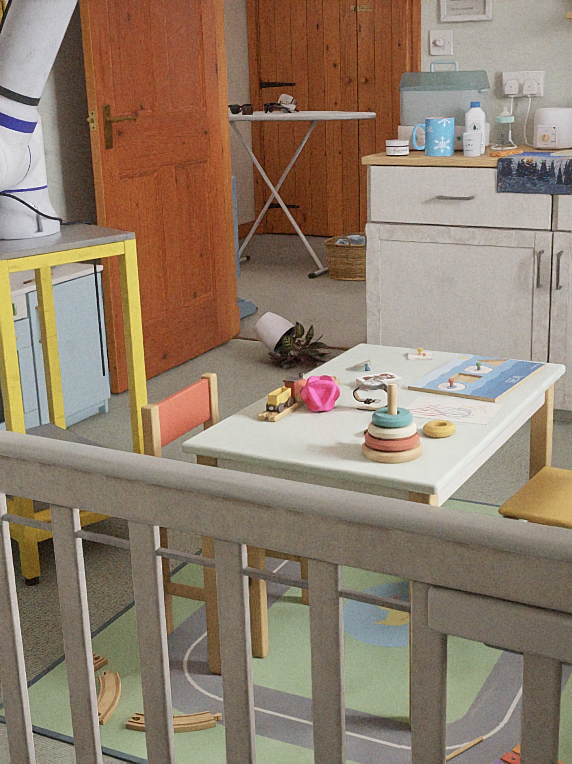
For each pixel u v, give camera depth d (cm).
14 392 250.2
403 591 254.0
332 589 75.6
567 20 378.2
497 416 217.0
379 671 221.8
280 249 700.9
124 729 205.5
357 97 701.9
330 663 77.4
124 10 390.4
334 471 193.3
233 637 81.1
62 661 229.4
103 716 208.2
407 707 209.3
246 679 81.7
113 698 214.0
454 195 358.0
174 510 79.7
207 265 459.0
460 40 397.9
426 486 185.2
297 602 250.6
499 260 356.5
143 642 85.8
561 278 347.8
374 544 72.1
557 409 365.5
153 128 411.7
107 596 257.4
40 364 354.1
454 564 69.5
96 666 225.3
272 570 266.5
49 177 398.0
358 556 72.9
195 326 453.0
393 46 681.2
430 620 71.6
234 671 82.0
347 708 209.7
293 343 437.1
